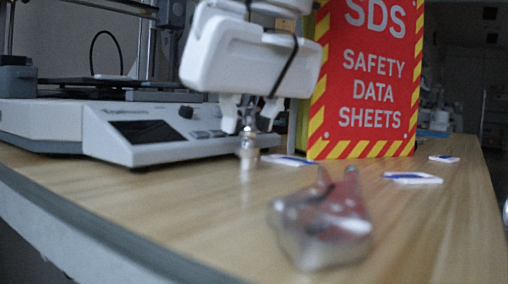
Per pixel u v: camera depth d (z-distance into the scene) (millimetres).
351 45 515
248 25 345
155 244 196
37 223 322
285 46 377
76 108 375
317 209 218
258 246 199
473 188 378
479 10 5787
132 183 317
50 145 378
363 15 519
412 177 399
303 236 172
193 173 377
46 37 778
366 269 174
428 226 243
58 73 822
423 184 388
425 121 2655
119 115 390
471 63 9245
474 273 167
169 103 491
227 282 168
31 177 304
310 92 464
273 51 389
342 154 539
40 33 763
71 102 374
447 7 5994
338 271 171
